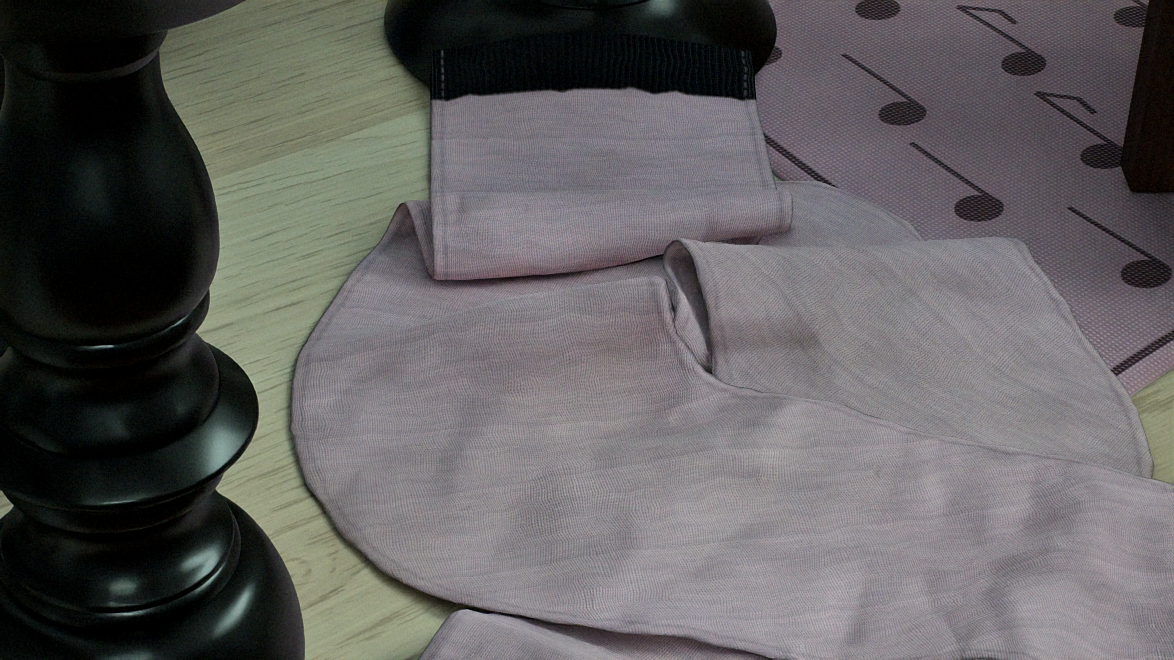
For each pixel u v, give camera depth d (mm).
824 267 746
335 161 822
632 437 714
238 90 852
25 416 478
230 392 495
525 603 657
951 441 717
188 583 500
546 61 842
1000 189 821
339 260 780
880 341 743
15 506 490
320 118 841
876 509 692
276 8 894
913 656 639
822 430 712
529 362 725
